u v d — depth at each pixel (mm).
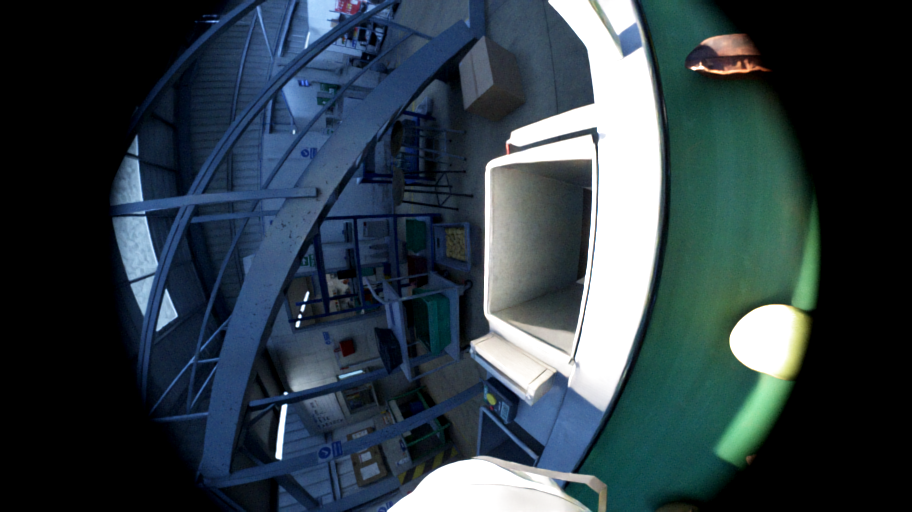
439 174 2181
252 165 4208
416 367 3754
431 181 2361
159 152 2073
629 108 130
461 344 2172
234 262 4258
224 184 3793
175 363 1974
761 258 82
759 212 81
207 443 506
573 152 204
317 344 2616
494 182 300
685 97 112
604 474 191
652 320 169
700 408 113
